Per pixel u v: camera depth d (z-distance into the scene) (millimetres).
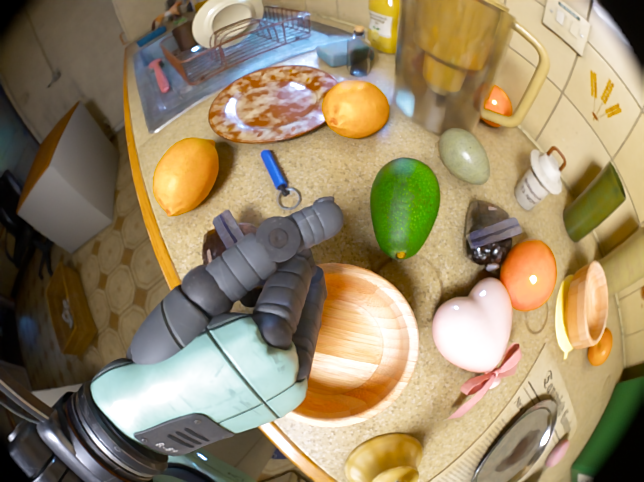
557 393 140
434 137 310
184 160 234
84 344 992
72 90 1037
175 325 77
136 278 1227
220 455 351
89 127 1168
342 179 289
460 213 264
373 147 306
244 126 322
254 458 418
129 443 50
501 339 159
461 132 240
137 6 669
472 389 163
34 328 1055
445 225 259
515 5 117
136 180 321
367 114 253
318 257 256
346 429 187
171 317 78
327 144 312
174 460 243
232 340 77
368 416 137
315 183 290
